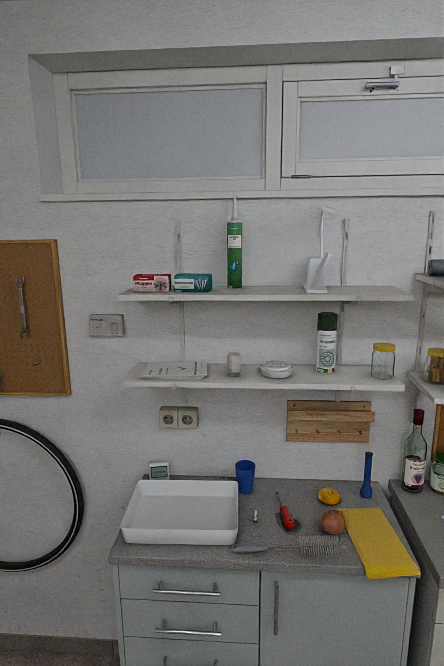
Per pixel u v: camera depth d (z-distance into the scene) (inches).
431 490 63.99
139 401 67.19
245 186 65.50
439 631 51.43
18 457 71.06
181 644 56.16
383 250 59.35
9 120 59.00
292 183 64.91
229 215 59.77
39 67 60.09
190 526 57.34
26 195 61.16
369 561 50.95
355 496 63.48
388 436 65.53
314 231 59.44
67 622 78.22
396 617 52.81
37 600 77.57
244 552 52.60
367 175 64.05
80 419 68.64
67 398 67.97
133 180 67.34
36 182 60.65
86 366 66.49
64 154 66.32
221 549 53.45
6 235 62.69
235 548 52.74
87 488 71.47
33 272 62.74
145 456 69.32
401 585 51.72
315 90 61.64
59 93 64.36
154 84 63.16
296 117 62.64
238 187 65.60
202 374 58.08
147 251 61.74
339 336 62.07
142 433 68.42
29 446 70.44
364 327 61.98
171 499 63.03
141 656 57.10
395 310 61.11
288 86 61.78
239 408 66.24
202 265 61.63
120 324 63.22
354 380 56.59
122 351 65.50
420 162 62.81
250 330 63.30
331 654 54.79
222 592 53.83
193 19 54.58
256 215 59.51
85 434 69.19
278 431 66.65
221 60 59.89
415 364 62.48
